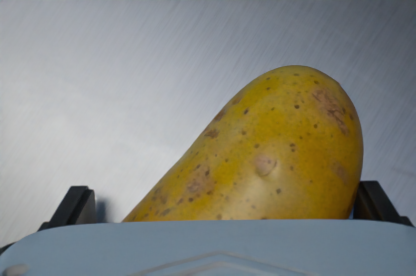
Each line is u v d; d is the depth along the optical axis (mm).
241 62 267
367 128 265
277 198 212
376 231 163
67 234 166
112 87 265
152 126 264
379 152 264
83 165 261
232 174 214
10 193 260
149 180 261
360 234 161
